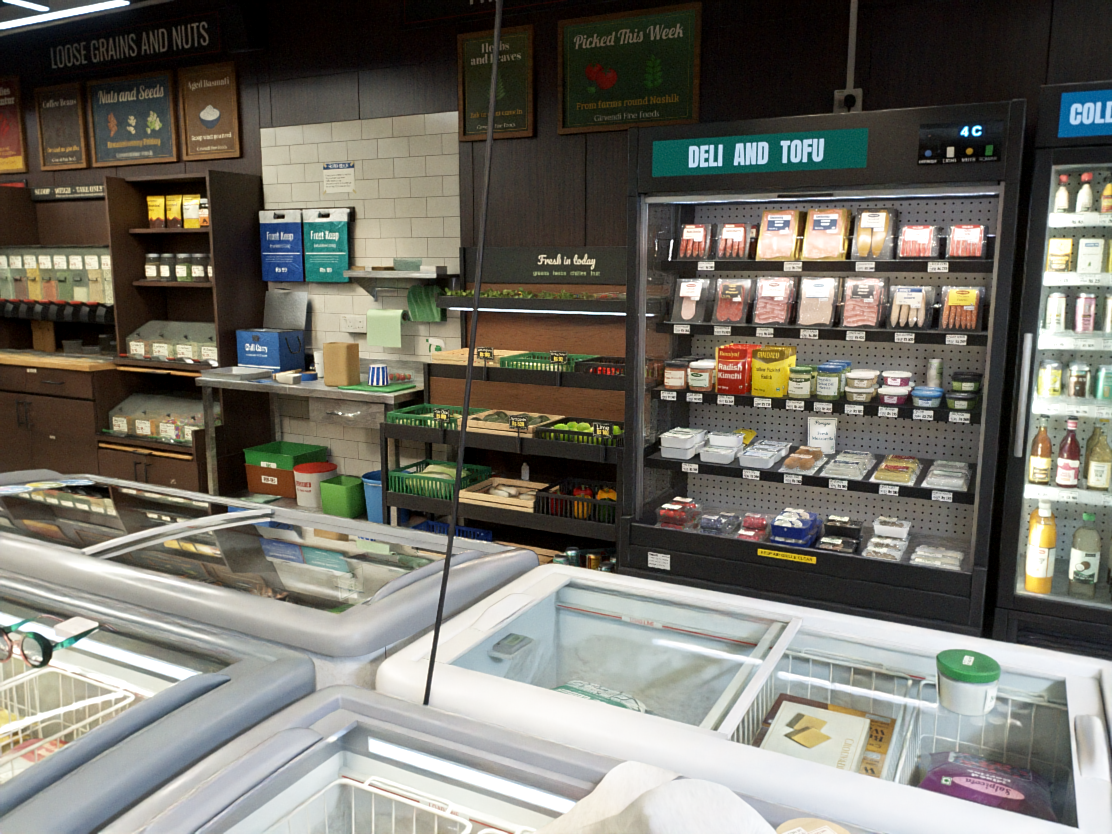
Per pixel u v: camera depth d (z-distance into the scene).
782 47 3.569
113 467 5.027
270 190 4.918
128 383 5.217
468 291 4.149
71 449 5.180
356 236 4.690
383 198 4.576
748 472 3.216
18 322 5.805
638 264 3.199
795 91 3.571
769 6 3.569
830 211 3.189
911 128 2.708
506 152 4.210
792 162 2.883
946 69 3.313
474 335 1.258
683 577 3.239
